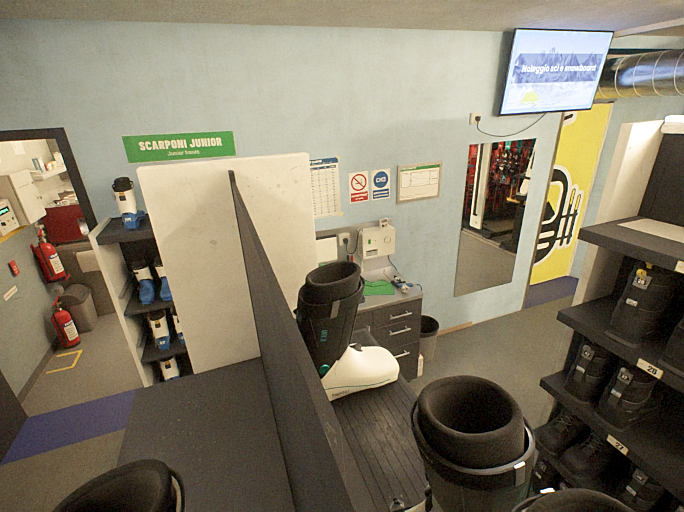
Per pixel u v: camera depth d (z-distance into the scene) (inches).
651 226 49.37
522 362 116.39
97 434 97.59
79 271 146.75
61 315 130.33
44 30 62.93
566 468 59.78
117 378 118.22
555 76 101.90
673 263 40.27
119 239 68.24
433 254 116.31
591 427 54.25
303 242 35.35
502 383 108.20
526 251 132.56
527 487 15.75
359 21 75.85
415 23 80.39
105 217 76.94
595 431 58.33
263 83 78.88
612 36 103.04
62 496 81.93
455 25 84.60
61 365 125.85
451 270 122.08
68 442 95.60
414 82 91.58
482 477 13.41
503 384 107.80
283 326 9.75
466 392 16.97
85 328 143.82
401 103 92.46
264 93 79.72
